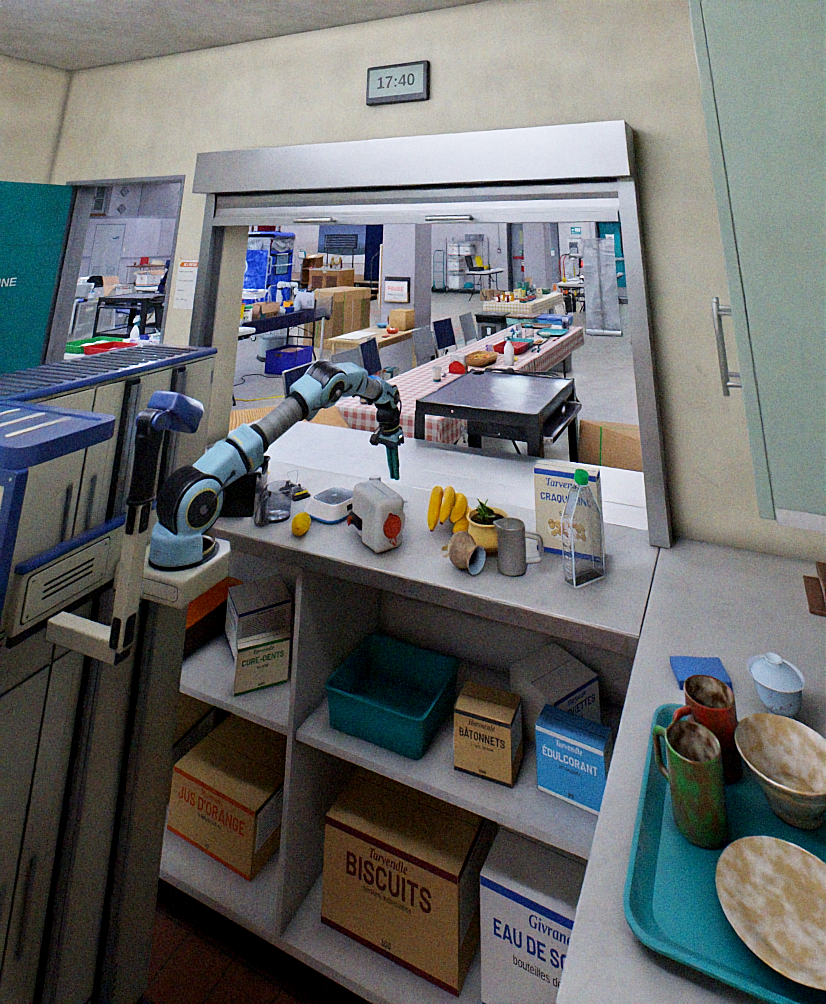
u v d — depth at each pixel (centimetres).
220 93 296.6
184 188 288.5
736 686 114.8
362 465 224.4
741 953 72.0
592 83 219.4
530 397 266.9
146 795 133.7
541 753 142.1
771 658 111.2
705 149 197.1
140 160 306.7
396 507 167.5
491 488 203.7
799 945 72.2
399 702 166.2
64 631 109.8
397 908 142.1
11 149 316.4
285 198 253.0
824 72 81.4
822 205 77.2
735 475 169.6
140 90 322.0
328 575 176.6
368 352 513.6
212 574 128.1
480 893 136.6
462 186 221.3
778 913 75.6
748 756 94.2
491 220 211.1
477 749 145.2
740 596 142.9
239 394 673.3
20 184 297.3
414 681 172.5
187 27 277.3
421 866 142.5
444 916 138.0
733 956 71.7
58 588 117.3
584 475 155.5
